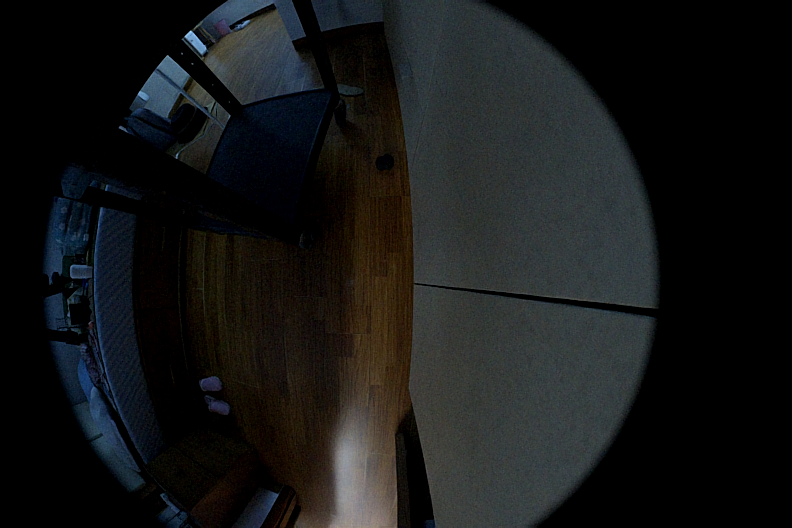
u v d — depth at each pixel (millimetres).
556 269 70
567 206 58
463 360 190
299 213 504
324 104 476
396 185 620
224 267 778
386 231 629
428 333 361
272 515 506
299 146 490
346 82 661
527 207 90
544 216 76
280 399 719
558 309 68
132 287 548
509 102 76
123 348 468
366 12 478
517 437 76
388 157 576
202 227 564
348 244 656
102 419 293
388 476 615
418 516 520
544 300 84
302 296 692
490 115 103
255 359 742
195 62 280
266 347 728
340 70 668
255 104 539
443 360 258
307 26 236
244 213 297
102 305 393
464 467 127
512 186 102
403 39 276
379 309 633
